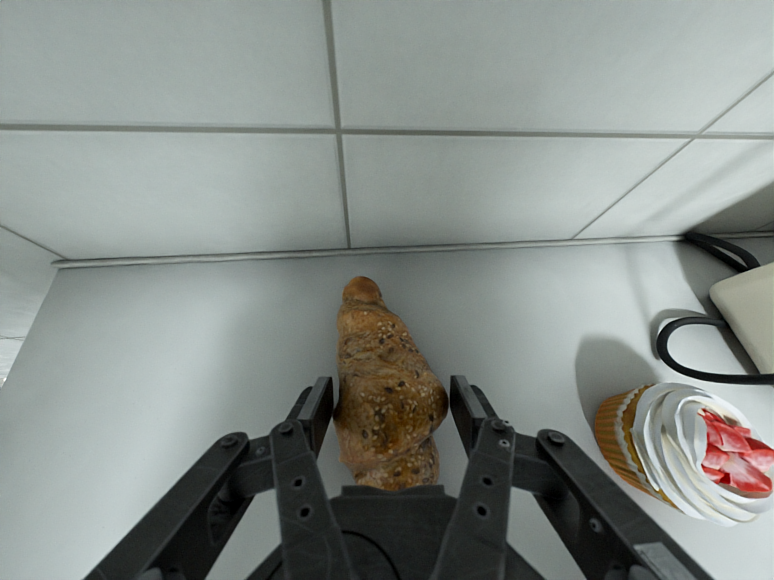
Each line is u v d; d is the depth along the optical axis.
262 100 0.105
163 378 0.160
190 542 0.069
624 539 0.061
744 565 0.145
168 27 0.083
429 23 0.089
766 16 0.098
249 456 0.092
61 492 0.134
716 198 0.199
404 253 0.214
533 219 0.198
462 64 0.101
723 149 0.155
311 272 0.200
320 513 0.063
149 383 0.158
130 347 0.166
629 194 0.184
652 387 0.151
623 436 0.144
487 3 0.086
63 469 0.138
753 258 0.204
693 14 0.095
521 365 0.183
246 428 0.153
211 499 0.076
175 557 0.064
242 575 0.127
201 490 0.075
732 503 0.120
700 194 0.193
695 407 0.131
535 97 0.116
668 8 0.093
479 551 0.053
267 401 0.160
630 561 0.059
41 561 0.123
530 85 0.111
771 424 0.180
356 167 0.139
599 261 0.229
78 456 0.140
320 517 0.062
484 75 0.106
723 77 0.117
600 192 0.179
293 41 0.090
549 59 0.103
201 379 0.162
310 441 0.108
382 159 0.136
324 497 0.067
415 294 0.199
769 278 0.178
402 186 0.155
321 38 0.090
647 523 0.064
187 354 0.167
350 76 0.101
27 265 0.184
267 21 0.085
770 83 0.122
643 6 0.091
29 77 0.091
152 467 0.141
